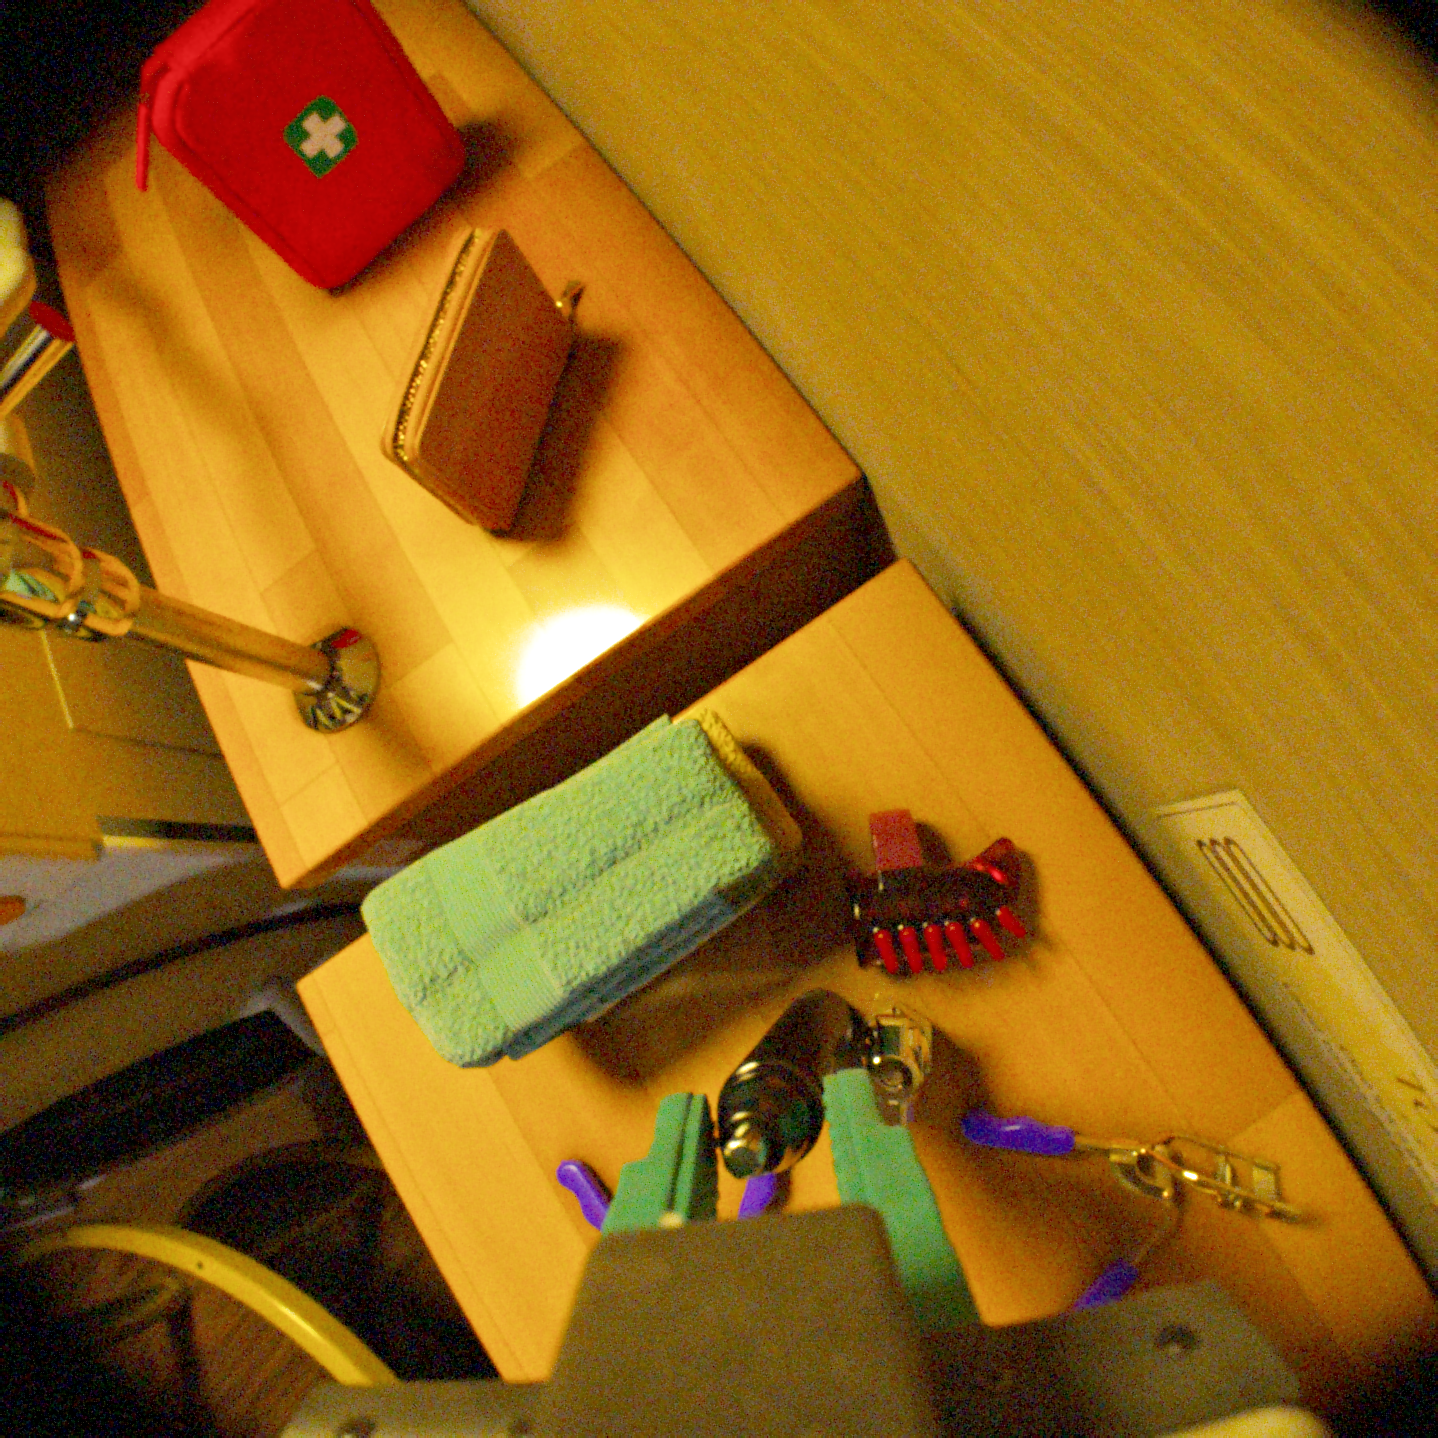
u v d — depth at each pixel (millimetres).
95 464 506
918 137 150
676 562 371
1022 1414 74
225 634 313
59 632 248
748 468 372
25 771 330
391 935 255
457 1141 324
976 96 126
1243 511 136
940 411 237
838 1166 161
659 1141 167
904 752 318
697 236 360
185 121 309
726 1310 68
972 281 170
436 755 376
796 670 332
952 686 319
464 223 428
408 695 384
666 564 371
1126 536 182
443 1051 248
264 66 314
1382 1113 242
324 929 566
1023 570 259
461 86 450
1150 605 193
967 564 311
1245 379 115
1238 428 124
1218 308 110
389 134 380
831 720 326
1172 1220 273
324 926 568
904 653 325
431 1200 321
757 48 182
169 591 423
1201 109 89
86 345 474
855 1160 150
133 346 464
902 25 129
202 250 467
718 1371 61
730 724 333
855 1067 302
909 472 304
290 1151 730
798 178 216
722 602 414
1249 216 94
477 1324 309
